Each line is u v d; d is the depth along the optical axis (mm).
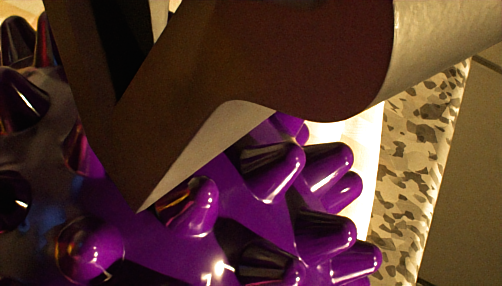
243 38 88
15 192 158
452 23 80
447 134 312
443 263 961
